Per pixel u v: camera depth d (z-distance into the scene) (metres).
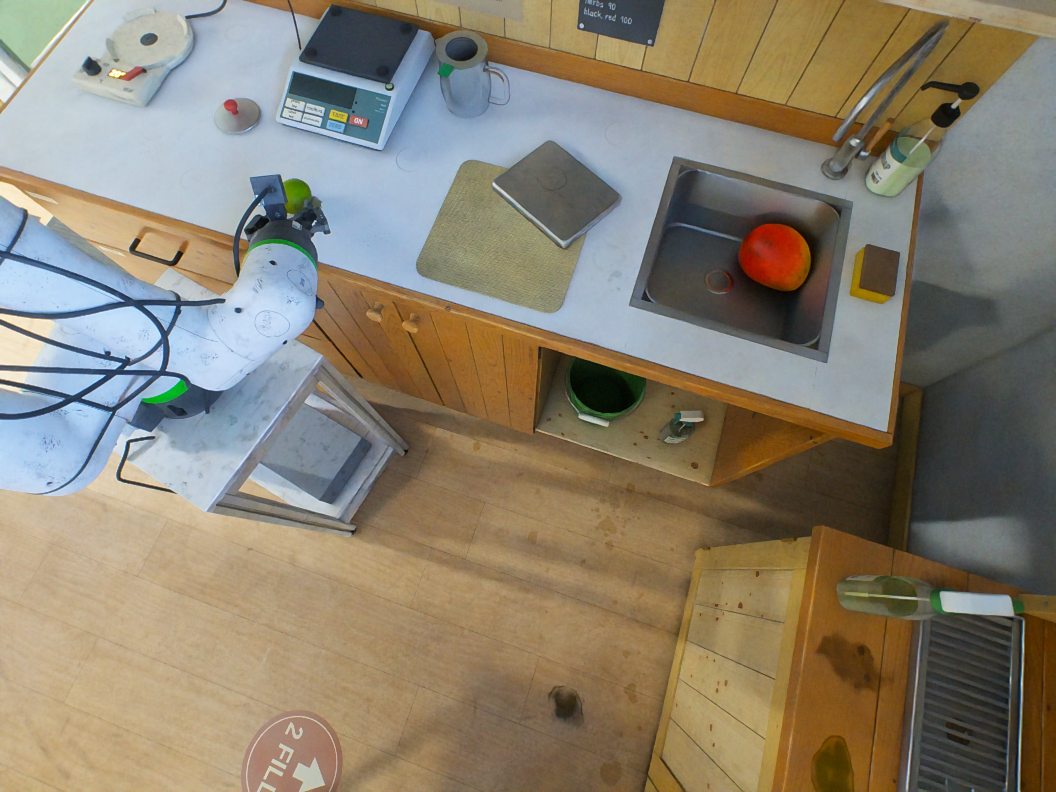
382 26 1.038
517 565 1.651
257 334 0.700
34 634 1.597
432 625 1.597
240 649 1.580
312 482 1.486
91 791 1.468
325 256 0.967
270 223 0.826
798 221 1.054
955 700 0.806
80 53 1.130
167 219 0.994
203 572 1.650
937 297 1.347
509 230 0.976
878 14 0.813
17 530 1.694
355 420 1.648
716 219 1.119
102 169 1.032
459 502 1.713
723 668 1.155
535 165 1.006
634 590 1.625
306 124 1.023
